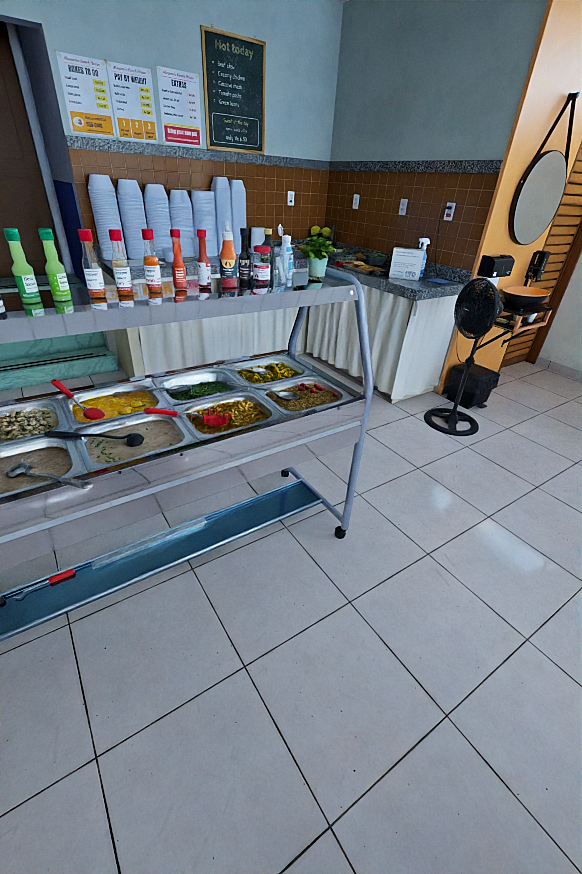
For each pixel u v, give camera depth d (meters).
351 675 1.472
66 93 2.685
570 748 1.311
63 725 1.293
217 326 3.547
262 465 1.433
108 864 1.038
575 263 3.766
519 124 2.523
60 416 1.345
